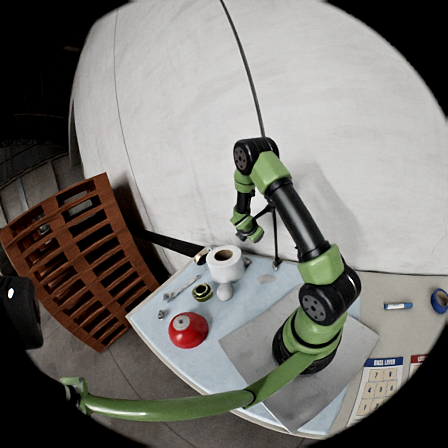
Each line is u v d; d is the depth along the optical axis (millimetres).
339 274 157
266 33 249
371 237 412
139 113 774
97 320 1001
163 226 1233
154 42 422
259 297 519
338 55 193
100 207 1052
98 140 1438
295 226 193
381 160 295
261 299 508
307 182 485
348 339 256
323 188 460
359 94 237
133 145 971
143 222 1483
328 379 181
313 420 94
